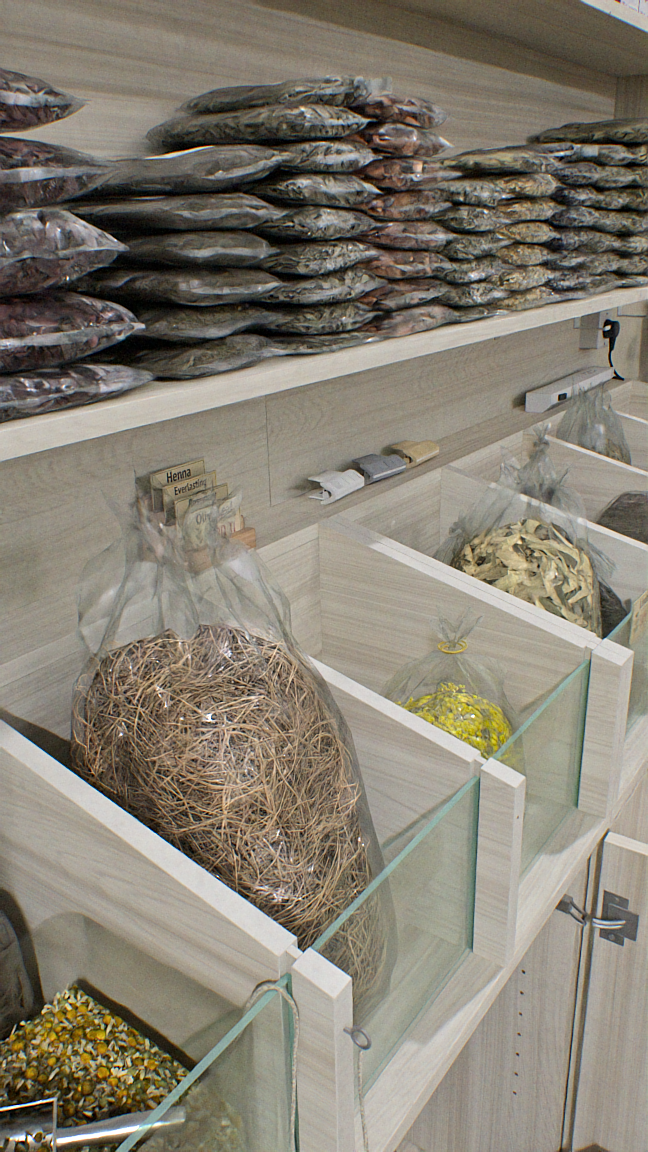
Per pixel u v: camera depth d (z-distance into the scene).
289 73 0.958
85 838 0.595
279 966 0.517
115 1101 0.540
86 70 0.755
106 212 0.646
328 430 1.141
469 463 1.301
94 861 0.598
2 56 0.692
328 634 1.058
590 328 1.467
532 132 1.446
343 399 1.155
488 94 1.308
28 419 0.549
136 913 0.588
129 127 0.802
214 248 0.654
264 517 1.036
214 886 0.549
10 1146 0.511
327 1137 0.541
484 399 1.488
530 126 1.436
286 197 0.731
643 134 1.337
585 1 1.093
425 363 1.308
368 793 0.767
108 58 0.771
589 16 1.168
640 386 1.834
